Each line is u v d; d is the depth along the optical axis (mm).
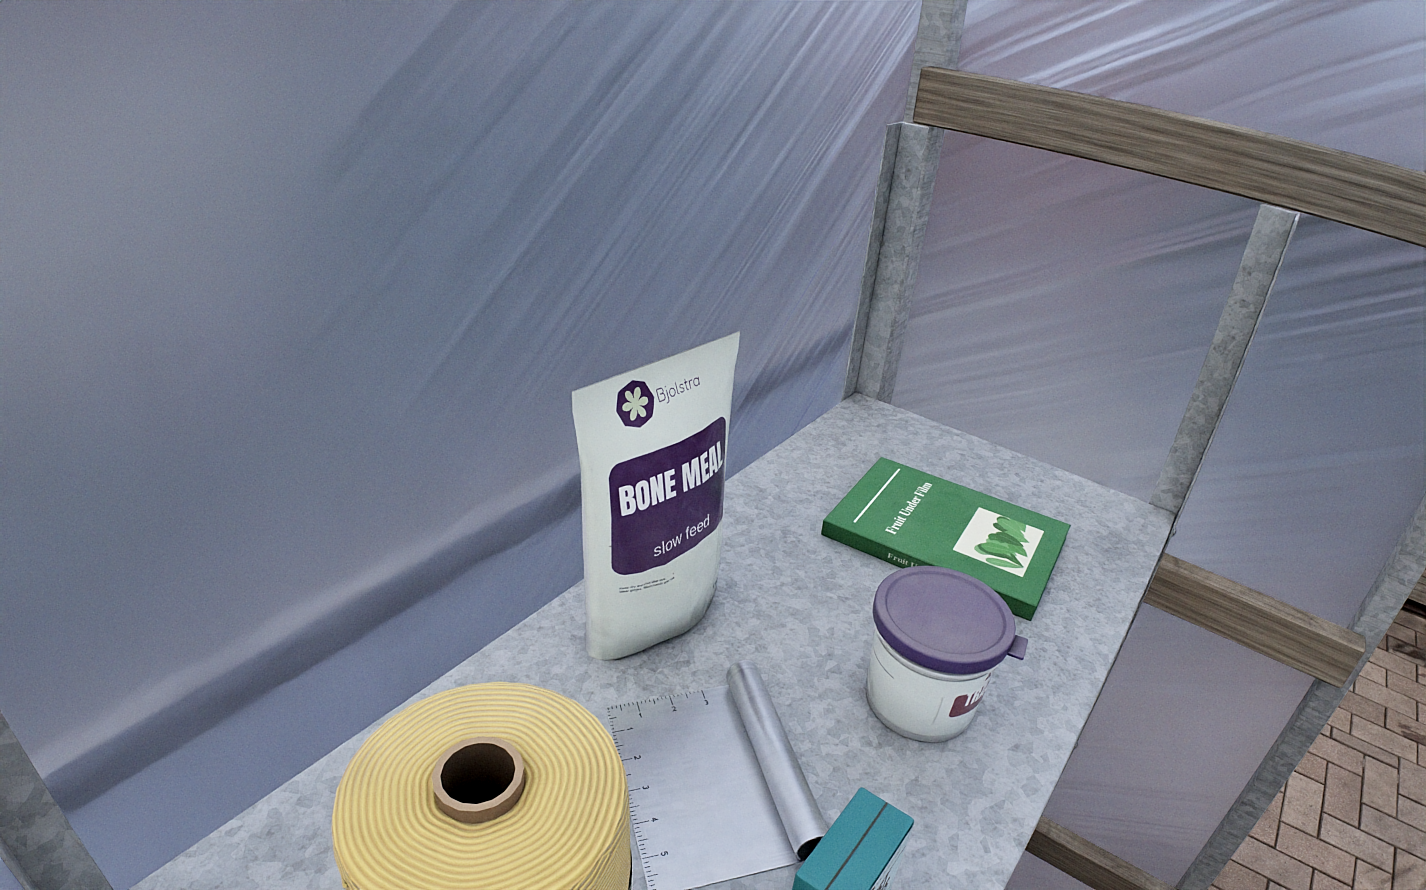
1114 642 705
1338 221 884
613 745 367
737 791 552
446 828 321
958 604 595
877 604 585
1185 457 861
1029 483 919
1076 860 1484
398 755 348
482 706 376
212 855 474
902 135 915
